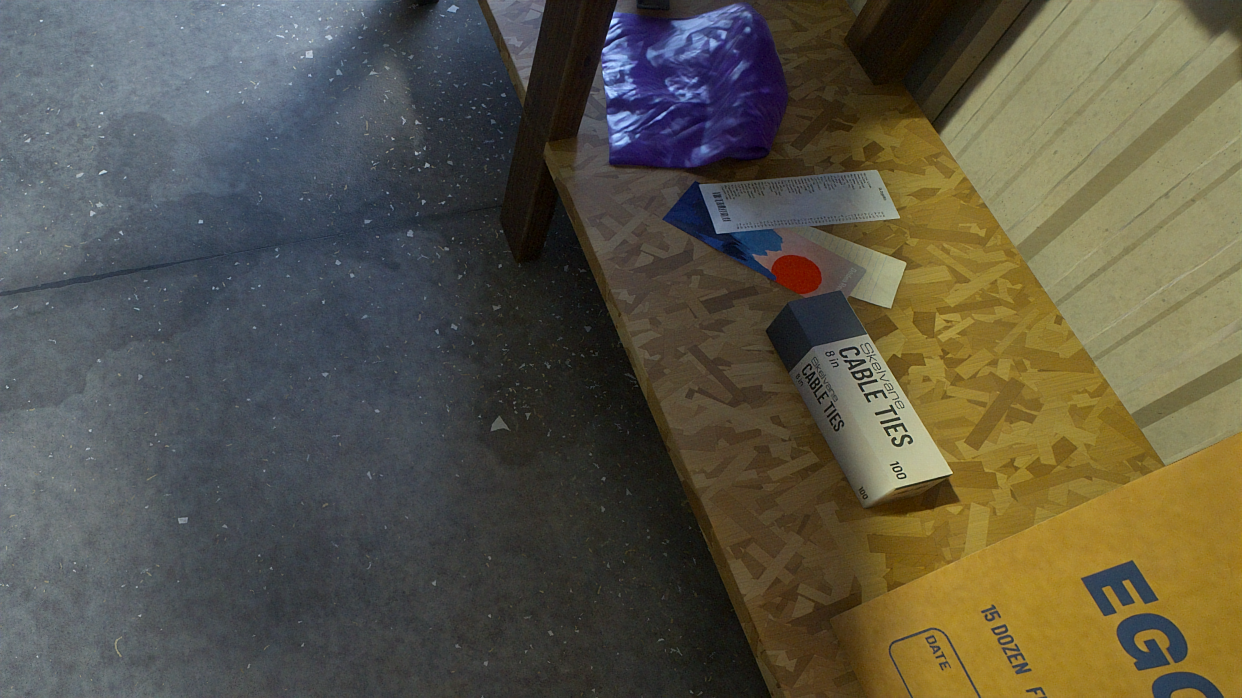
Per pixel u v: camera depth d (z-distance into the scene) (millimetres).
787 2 863
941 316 705
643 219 749
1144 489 356
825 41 840
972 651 472
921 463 604
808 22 851
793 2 863
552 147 784
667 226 745
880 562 617
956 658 485
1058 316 704
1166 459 672
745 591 608
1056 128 700
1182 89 593
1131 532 366
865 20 808
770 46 754
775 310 708
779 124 754
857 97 808
